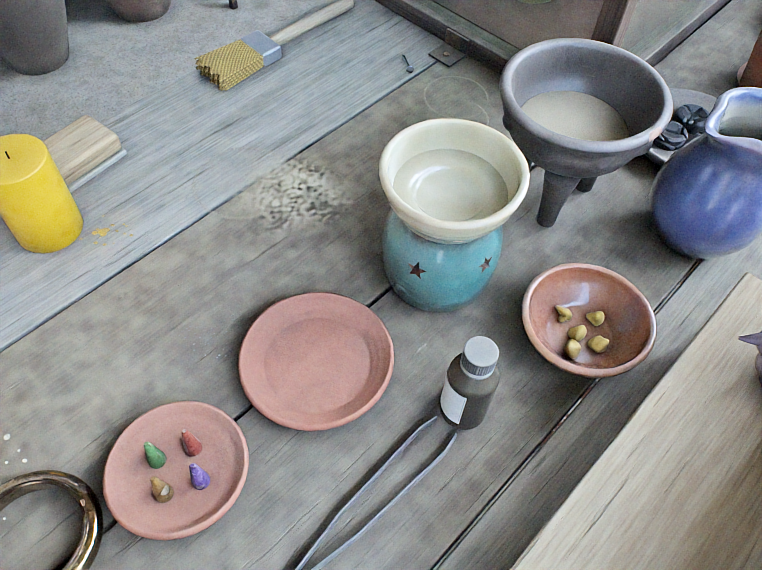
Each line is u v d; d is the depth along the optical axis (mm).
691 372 423
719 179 493
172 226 568
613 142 474
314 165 615
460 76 696
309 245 561
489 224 427
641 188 612
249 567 414
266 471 449
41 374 485
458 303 510
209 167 609
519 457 461
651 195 552
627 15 567
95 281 533
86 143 584
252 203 586
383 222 578
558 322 518
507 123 508
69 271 538
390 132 644
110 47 2006
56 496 435
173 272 541
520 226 581
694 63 722
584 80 562
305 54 708
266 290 534
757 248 575
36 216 512
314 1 2178
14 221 513
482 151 487
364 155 625
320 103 664
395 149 467
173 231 565
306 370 487
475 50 702
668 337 520
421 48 721
